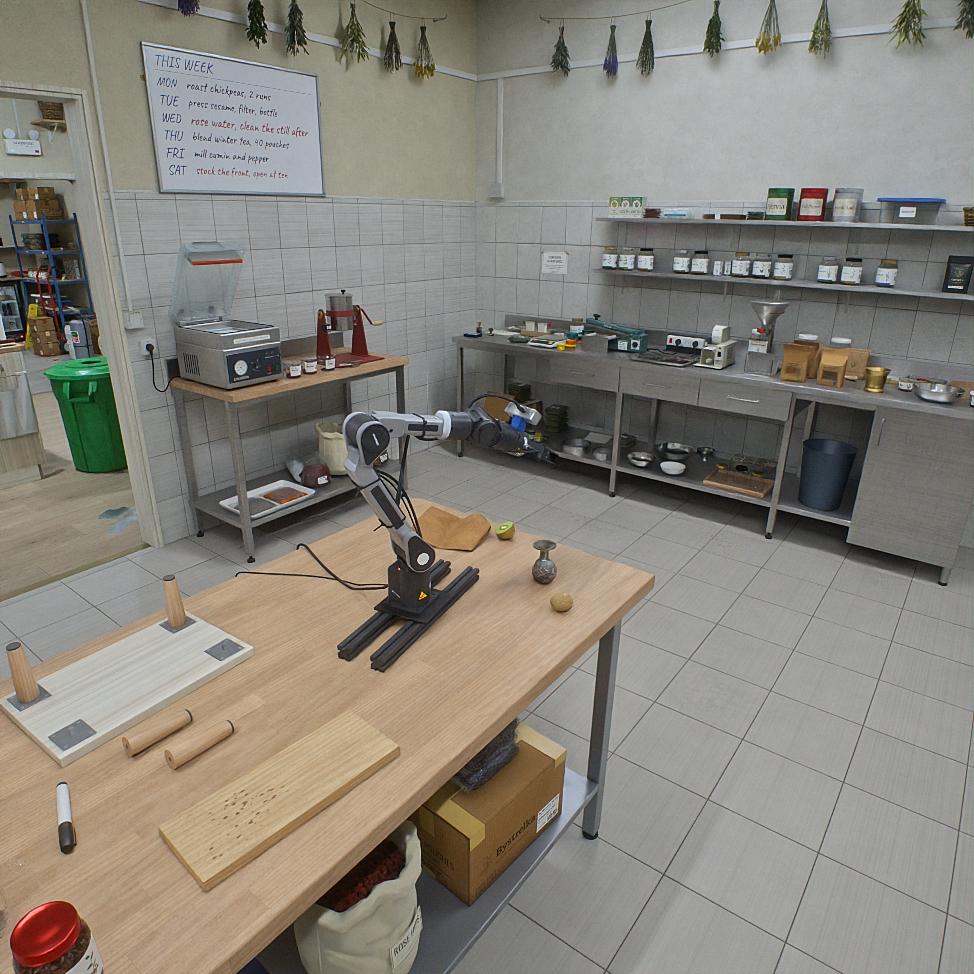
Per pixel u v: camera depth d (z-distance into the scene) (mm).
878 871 1827
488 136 4823
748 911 1724
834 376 3440
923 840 1920
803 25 3471
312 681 1261
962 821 1980
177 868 885
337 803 994
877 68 3334
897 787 2111
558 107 4439
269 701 1206
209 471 3797
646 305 4478
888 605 3149
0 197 9642
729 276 3989
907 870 1828
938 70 3185
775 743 2303
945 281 3328
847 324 3777
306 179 3838
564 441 4614
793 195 3648
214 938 796
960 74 3137
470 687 1251
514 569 1677
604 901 1755
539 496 4379
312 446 4354
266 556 3569
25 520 3957
